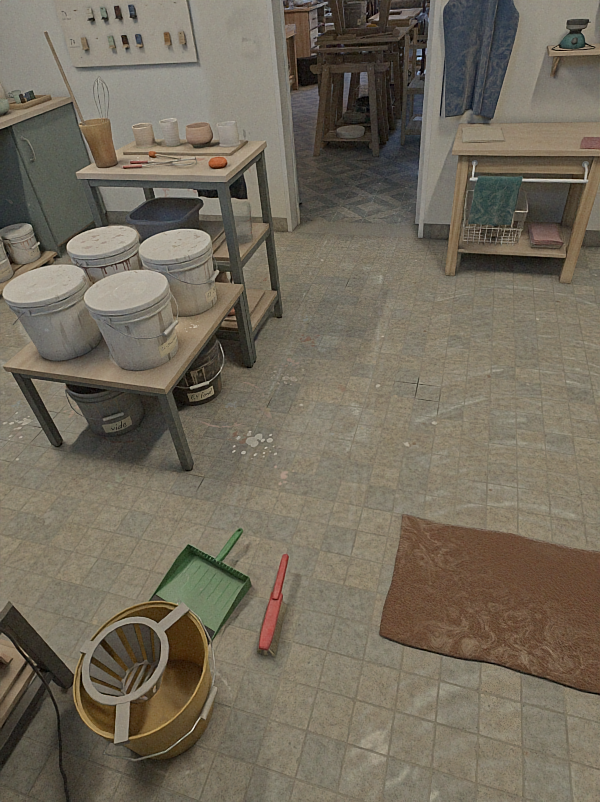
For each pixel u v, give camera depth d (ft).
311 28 24.905
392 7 20.273
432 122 9.563
